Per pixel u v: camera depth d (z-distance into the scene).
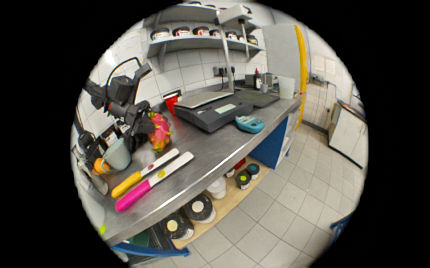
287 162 1.218
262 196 0.959
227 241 0.668
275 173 1.140
